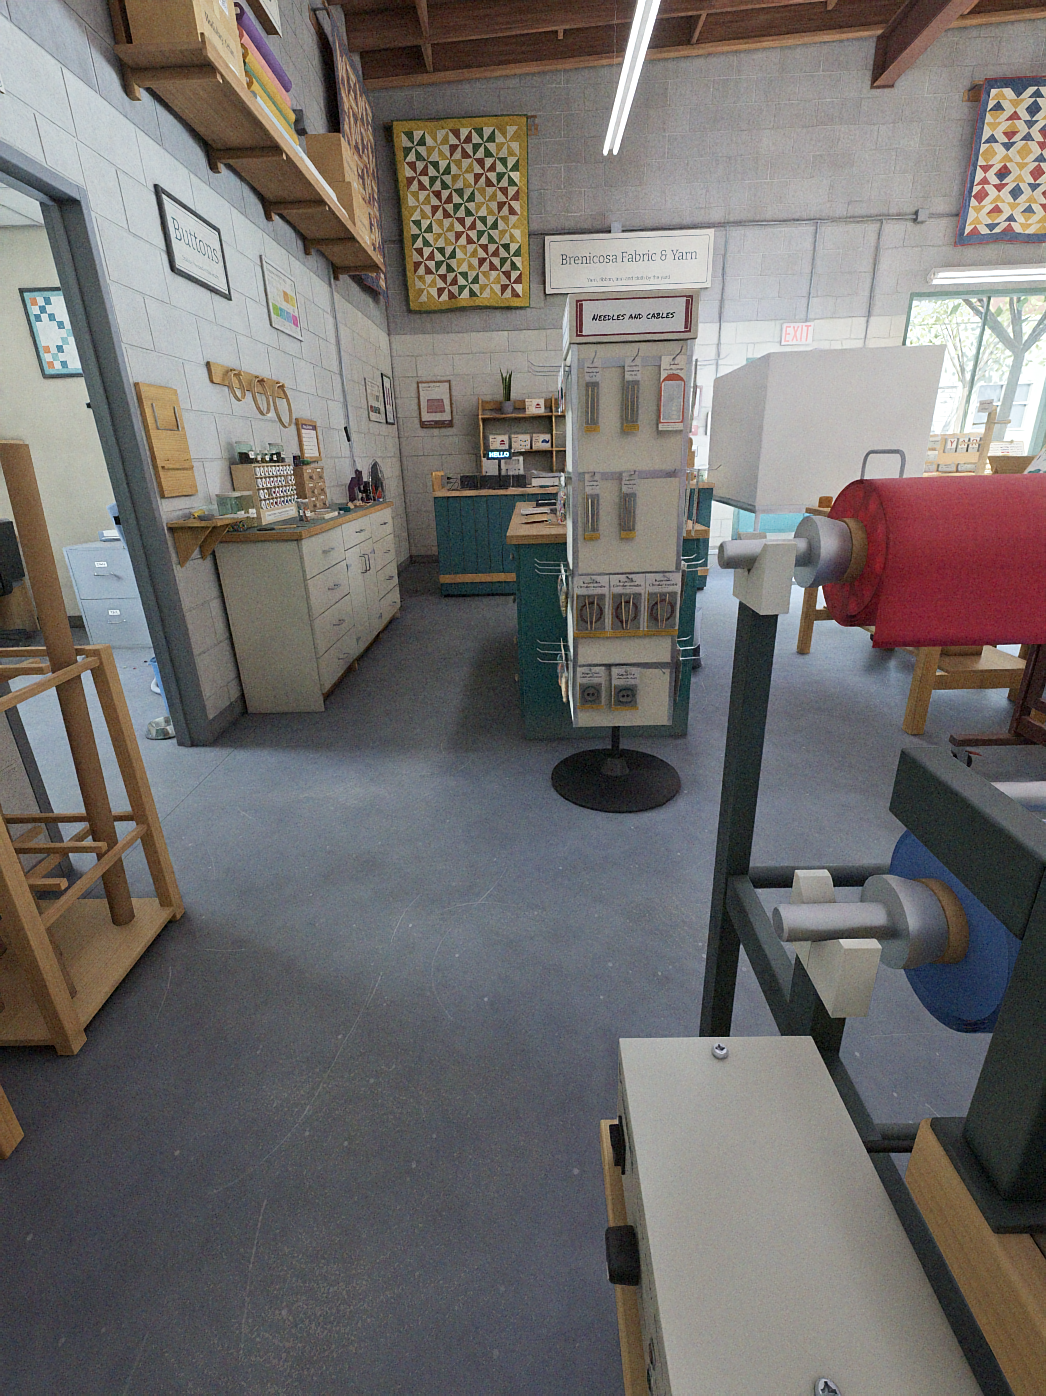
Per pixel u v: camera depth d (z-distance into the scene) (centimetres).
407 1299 94.5
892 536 48.6
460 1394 84.7
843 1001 41.0
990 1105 25.6
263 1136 118.1
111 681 150.3
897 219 627.1
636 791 228.4
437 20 533.9
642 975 151.4
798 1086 35.7
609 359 175.9
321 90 467.3
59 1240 103.3
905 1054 129.6
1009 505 48.7
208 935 169.1
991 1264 24.4
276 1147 116.1
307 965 157.9
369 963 157.9
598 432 182.9
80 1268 99.5
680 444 183.8
